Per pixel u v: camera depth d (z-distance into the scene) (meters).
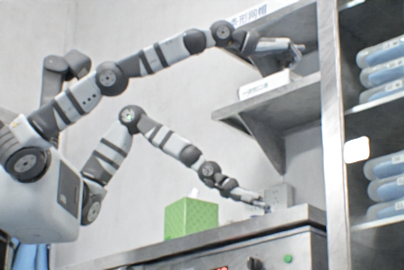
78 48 3.893
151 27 3.588
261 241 2.191
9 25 3.703
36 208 2.233
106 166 2.564
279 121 2.856
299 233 2.126
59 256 3.512
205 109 3.216
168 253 2.368
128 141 2.605
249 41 2.145
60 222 2.294
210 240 2.279
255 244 2.209
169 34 3.495
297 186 2.811
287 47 2.155
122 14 3.752
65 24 3.956
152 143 2.563
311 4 2.669
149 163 3.328
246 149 3.013
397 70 2.130
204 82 3.266
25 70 3.703
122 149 2.584
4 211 2.251
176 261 2.366
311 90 2.653
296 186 2.814
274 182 2.882
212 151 3.121
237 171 3.009
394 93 2.120
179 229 2.418
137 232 3.250
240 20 2.923
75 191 2.406
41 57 3.792
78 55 2.508
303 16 2.778
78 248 3.449
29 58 3.738
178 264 2.366
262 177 2.924
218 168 2.499
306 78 2.578
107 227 3.373
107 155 2.572
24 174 2.221
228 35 2.143
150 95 3.453
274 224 2.153
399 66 2.129
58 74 2.510
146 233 3.216
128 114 2.589
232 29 2.151
